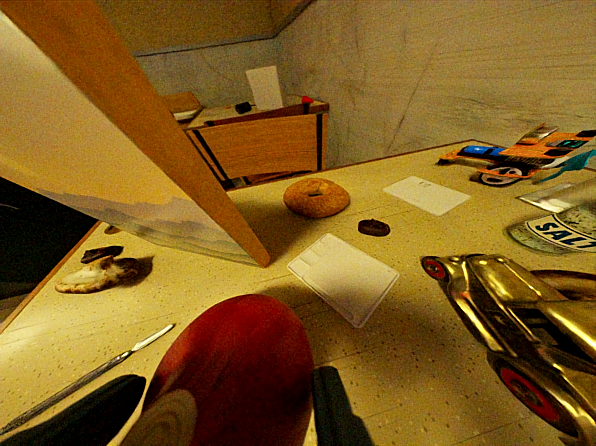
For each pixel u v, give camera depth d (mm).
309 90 816
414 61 316
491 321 78
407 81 343
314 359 88
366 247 137
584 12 158
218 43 970
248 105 735
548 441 63
